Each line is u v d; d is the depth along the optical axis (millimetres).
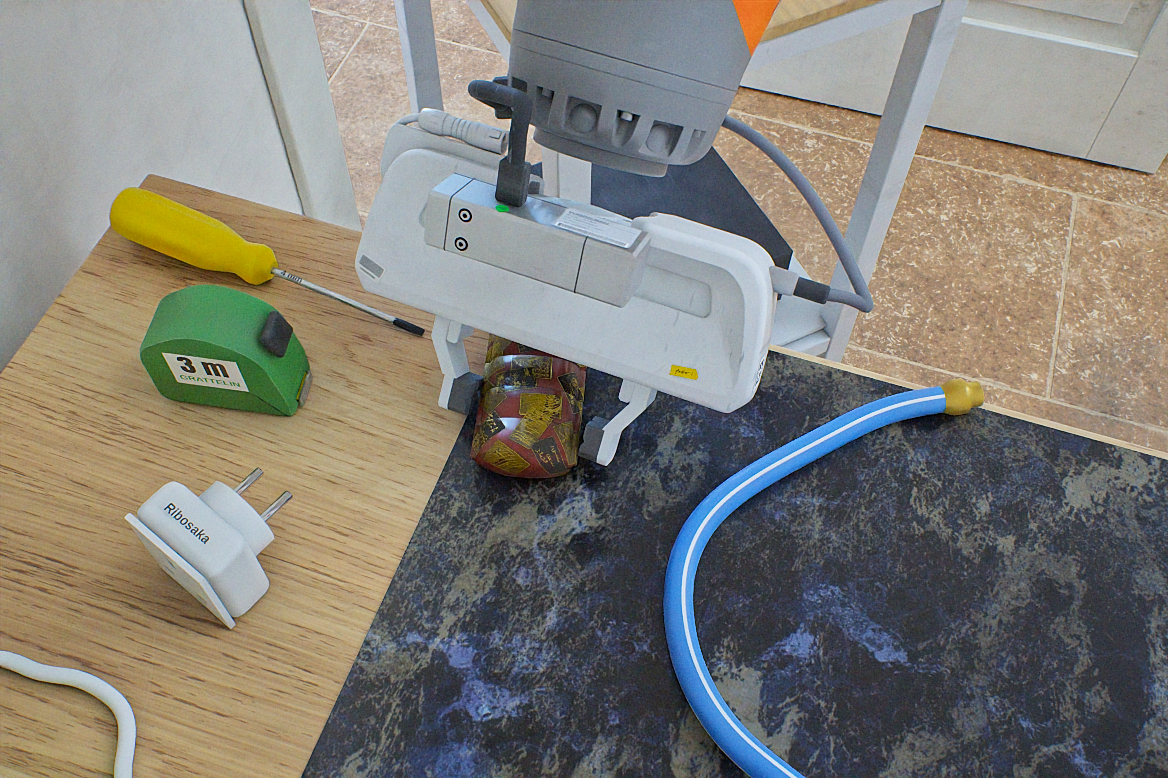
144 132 755
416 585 531
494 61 1973
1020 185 1834
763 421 582
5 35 612
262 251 612
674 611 512
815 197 530
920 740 496
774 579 535
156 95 757
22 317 689
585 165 995
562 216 466
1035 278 1732
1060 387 1626
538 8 479
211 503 502
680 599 515
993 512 556
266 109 901
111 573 534
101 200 731
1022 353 1657
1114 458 573
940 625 524
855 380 596
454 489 559
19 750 489
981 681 510
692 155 503
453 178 479
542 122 492
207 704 501
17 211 659
